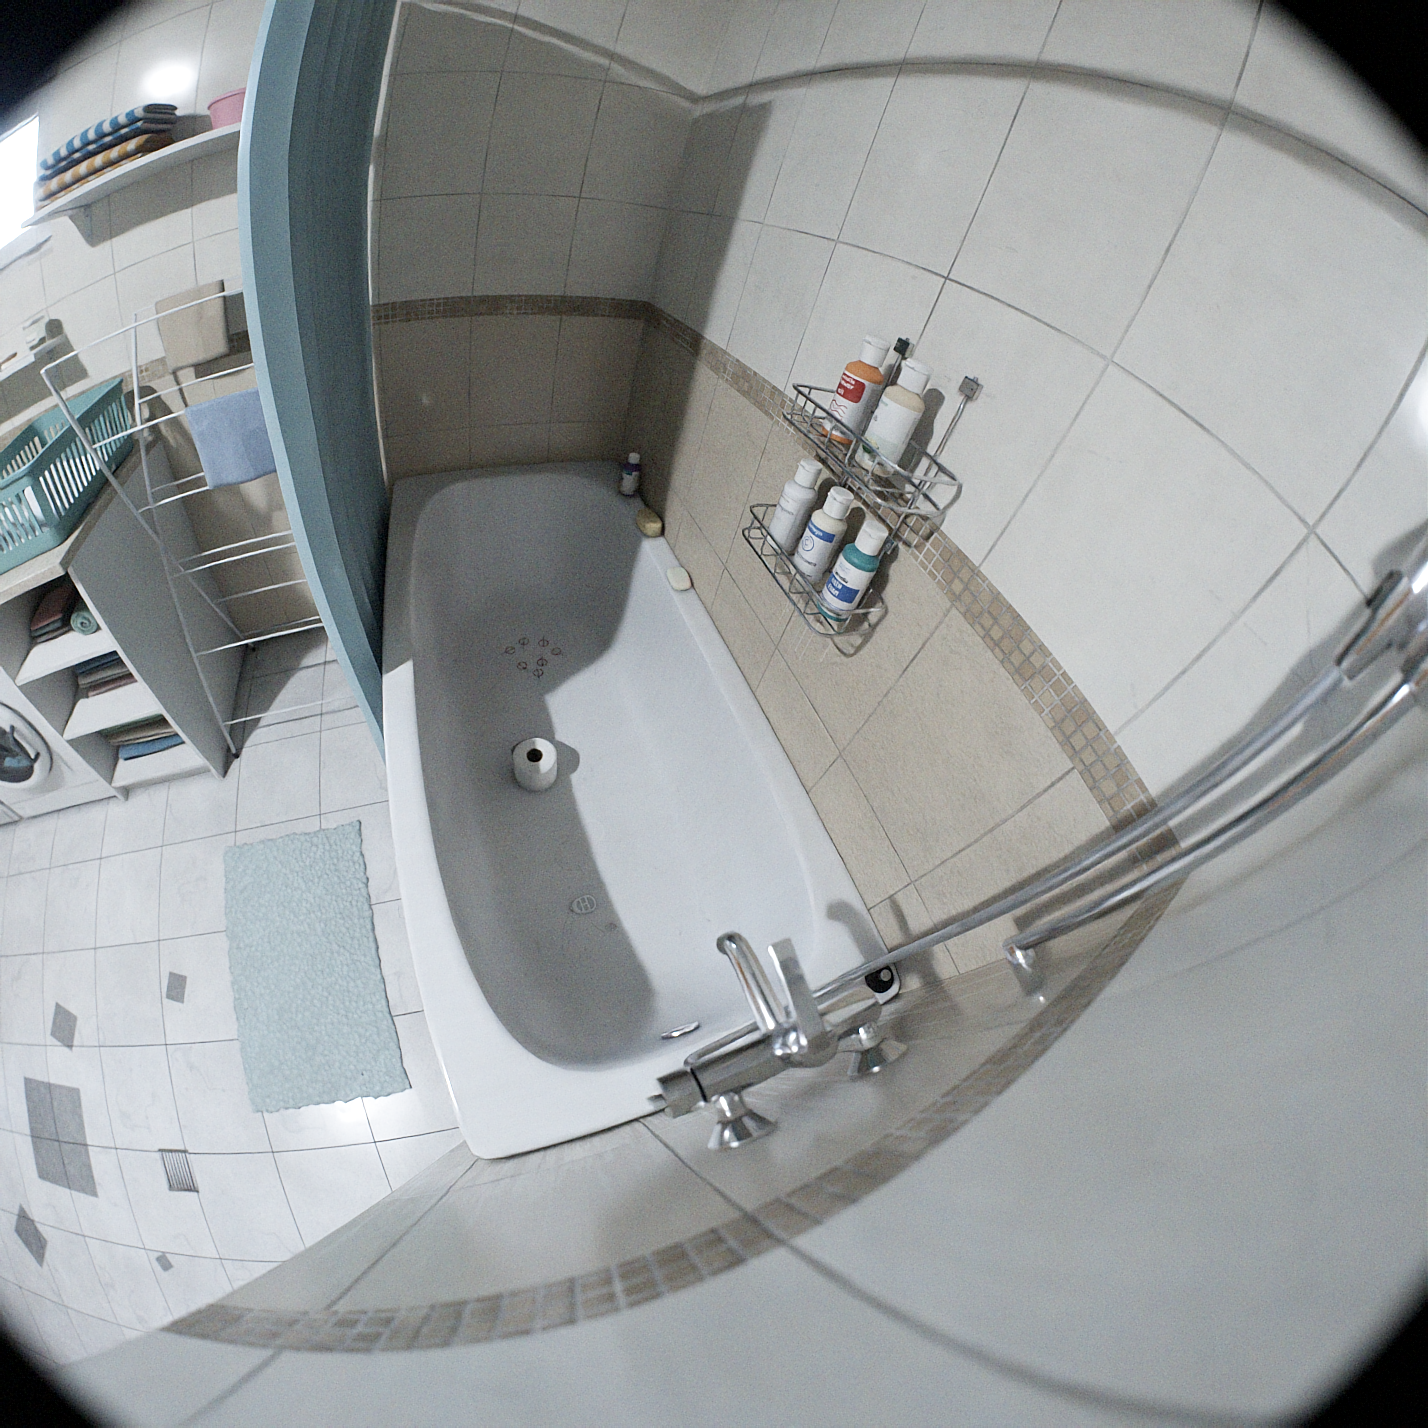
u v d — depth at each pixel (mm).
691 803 1290
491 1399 62
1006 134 260
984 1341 54
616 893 1211
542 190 792
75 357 423
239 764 1223
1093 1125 129
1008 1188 123
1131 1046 167
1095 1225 75
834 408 579
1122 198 210
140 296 454
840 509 650
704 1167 307
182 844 1024
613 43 471
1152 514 339
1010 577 510
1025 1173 127
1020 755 544
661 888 1244
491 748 1357
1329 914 109
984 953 625
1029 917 551
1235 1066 93
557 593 1720
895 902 794
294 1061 840
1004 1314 61
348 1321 99
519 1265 183
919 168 381
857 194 483
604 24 414
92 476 538
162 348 605
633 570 1424
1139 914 359
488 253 890
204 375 743
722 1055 391
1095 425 362
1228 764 216
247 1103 728
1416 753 106
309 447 547
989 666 565
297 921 1042
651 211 931
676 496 1259
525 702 1473
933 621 632
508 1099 564
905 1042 448
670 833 1330
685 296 987
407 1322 109
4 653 479
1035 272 340
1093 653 435
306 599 1477
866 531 601
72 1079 477
